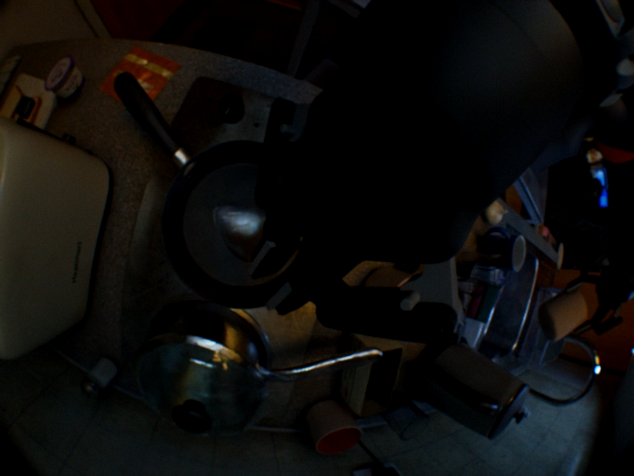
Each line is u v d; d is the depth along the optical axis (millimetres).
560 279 948
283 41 1209
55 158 102
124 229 228
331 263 79
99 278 209
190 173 230
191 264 237
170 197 217
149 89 232
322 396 309
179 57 248
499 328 625
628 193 1557
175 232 228
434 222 59
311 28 507
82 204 156
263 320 281
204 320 221
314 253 84
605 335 449
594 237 1294
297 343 294
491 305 407
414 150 61
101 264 212
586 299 693
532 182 567
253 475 160
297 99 308
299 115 102
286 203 93
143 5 516
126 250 228
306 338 299
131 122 229
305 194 88
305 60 1255
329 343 316
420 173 61
